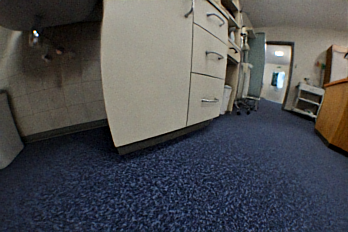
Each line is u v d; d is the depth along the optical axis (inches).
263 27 60.83
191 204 8.76
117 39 7.85
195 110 19.52
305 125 31.49
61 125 17.38
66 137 17.47
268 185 9.08
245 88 59.53
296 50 42.39
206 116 22.78
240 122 33.17
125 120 11.89
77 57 15.35
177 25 10.91
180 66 13.95
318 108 35.25
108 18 6.17
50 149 12.01
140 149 18.01
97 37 16.31
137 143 17.14
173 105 15.78
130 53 9.35
